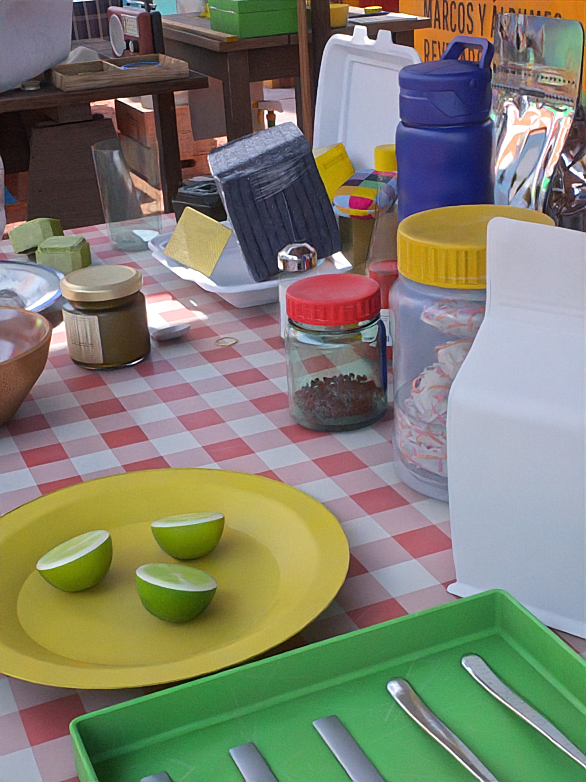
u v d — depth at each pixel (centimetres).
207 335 106.9
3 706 59.4
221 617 64.7
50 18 278.4
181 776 53.3
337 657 58.5
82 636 63.9
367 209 108.1
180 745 55.2
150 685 56.7
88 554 66.1
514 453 59.8
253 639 59.8
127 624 64.6
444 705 56.7
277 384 95.4
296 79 382.4
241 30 295.7
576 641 61.6
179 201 138.3
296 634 63.6
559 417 57.7
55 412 92.9
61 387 97.5
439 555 70.0
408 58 112.2
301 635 63.5
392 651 59.8
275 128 121.5
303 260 100.0
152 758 54.5
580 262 58.5
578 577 60.6
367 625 63.9
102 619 65.2
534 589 62.9
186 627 64.0
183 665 58.2
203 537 68.7
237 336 106.2
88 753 54.5
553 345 60.1
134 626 64.4
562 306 60.2
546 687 57.5
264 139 118.3
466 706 56.6
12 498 79.9
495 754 53.4
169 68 279.6
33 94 271.7
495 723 55.3
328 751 54.2
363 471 80.6
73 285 98.2
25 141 364.3
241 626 63.7
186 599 62.6
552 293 60.2
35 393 96.6
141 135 487.3
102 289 97.3
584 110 88.7
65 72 291.2
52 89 277.1
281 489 74.3
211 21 315.3
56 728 57.6
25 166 366.8
